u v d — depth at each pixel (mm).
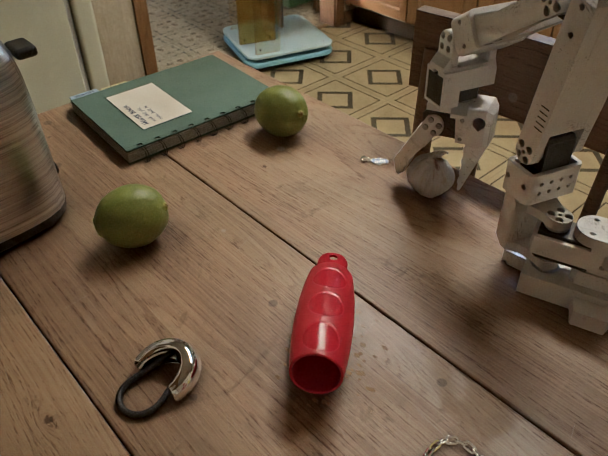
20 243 618
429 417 450
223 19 3195
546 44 602
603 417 447
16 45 597
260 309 539
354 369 486
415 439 436
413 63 722
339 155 733
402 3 2769
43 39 1340
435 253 591
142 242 587
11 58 550
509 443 432
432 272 571
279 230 624
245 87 838
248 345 507
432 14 674
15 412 462
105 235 578
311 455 429
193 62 907
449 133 611
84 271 583
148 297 554
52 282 572
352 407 458
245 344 508
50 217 624
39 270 586
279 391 471
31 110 575
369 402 461
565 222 502
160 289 562
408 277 566
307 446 434
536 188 500
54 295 559
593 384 469
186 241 614
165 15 3262
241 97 815
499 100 668
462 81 569
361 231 620
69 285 569
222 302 547
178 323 528
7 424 454
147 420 454
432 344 504
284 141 761
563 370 480
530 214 524
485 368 483
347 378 479
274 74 2662
